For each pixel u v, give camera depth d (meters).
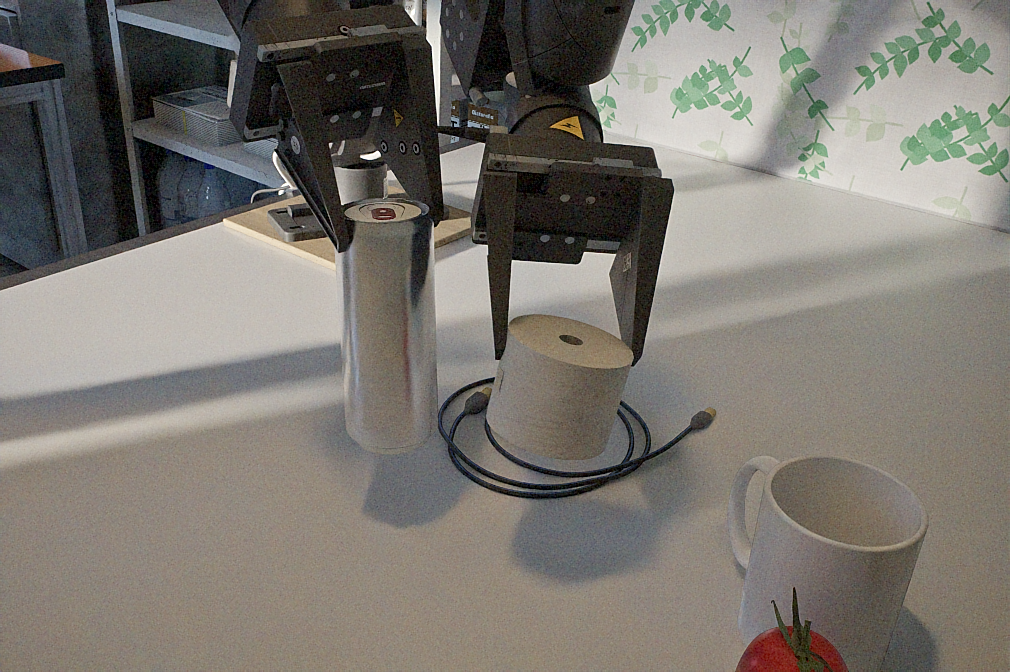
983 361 0.850
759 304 0.933
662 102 1.366
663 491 0.658
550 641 0.531
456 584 0.567
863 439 0.728
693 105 1.338
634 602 0.561
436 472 0.665
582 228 0.570
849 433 0.735
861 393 0.790
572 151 0.549
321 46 0.508
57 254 2.705
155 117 2.600
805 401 0.774
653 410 0.751
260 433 0.697
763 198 1.213
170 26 2.324
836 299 0.952
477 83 0.644
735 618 0.554
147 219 2.751
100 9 2.505
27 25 2.373
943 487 0.678
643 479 0.669
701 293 0.949
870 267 1.029
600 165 0.538
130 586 0.553
